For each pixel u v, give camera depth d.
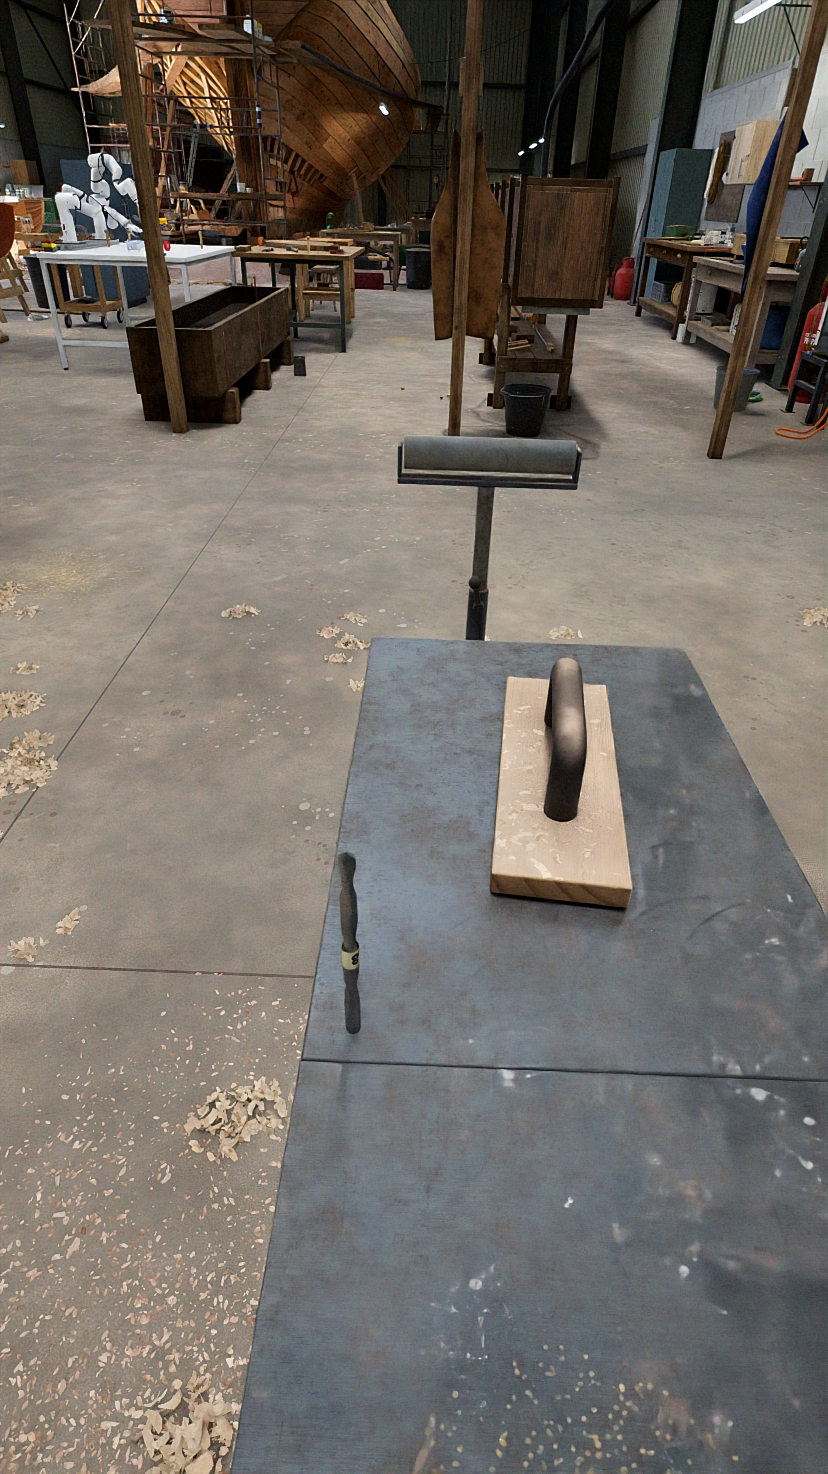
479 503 1.480
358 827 0.532
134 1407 0.940
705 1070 0.390
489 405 5.542
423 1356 0.290
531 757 0.567
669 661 0.738
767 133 7.475
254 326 5.457
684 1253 0.321
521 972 0.436
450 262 4.103
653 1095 0.378
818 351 5.191
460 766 0.593
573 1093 0.378
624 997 0.424
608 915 0.473
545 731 0.596
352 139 17.752
